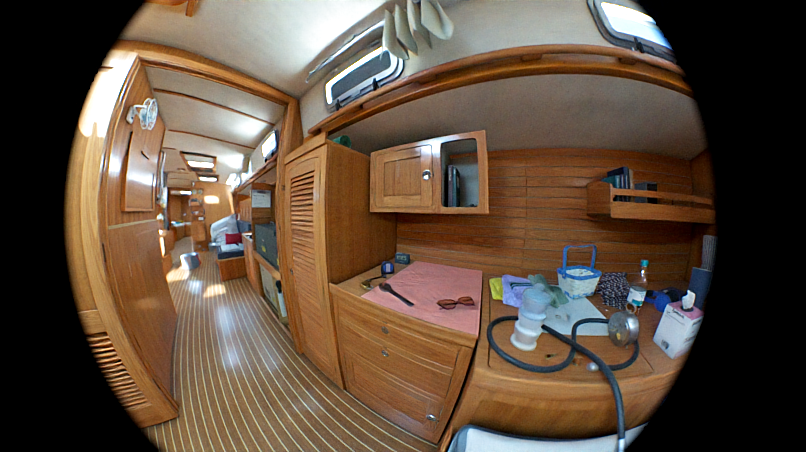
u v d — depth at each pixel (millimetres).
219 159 1692
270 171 1501
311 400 581
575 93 292
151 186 560
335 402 598
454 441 184
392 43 380
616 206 329
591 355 154
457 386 356
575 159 540
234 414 331
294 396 579
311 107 836
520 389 182
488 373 224
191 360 486
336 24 412
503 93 422
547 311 407
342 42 506
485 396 219
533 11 200
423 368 422
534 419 146
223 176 2601
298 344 913
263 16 292
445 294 601
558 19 169
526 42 269
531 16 213
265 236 1263
